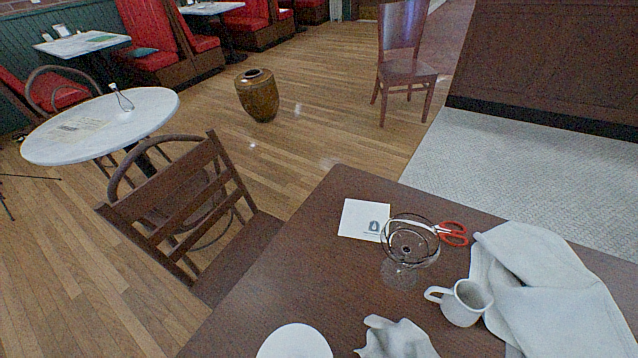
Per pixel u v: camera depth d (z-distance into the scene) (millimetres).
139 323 1213
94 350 1146
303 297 517
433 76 1911
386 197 691
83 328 1222
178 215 768
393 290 510
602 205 1436
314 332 452
